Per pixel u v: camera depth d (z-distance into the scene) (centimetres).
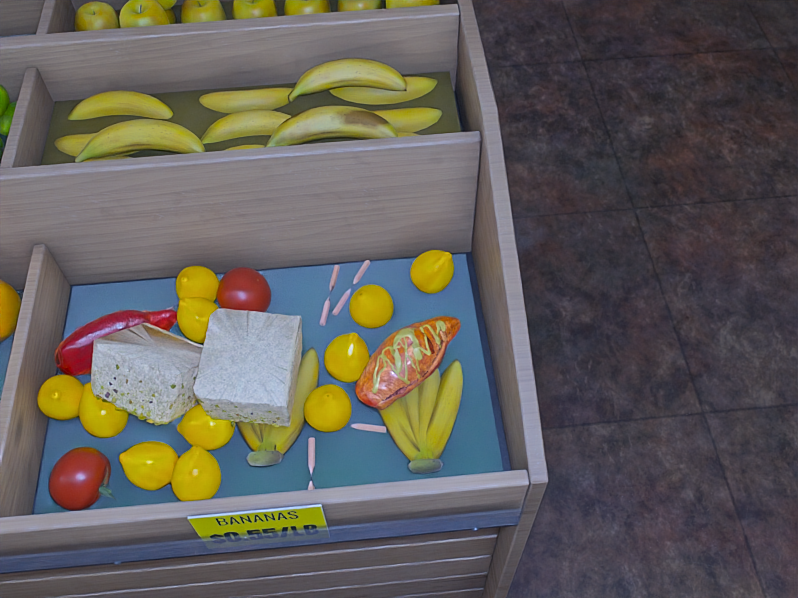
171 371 91.6
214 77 111.7
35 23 126.1
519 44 251.7
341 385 103.7
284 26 106.0
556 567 159.0
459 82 113.6
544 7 262.5
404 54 111.5
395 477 96.5
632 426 176.2
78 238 105.3
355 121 100.6
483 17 259.9
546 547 161.3
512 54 249.0
